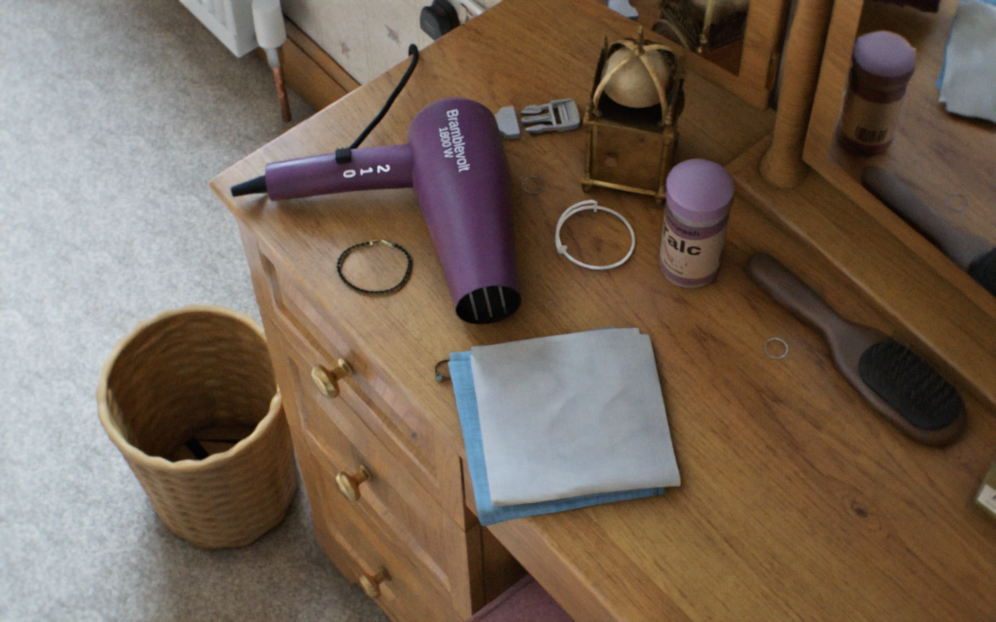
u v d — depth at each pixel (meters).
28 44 2.515
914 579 1.157
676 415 1.240
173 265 2.256
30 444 2.088
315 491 1.820
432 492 1.409
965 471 1.208
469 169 1.280
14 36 2.527
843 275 1.301
